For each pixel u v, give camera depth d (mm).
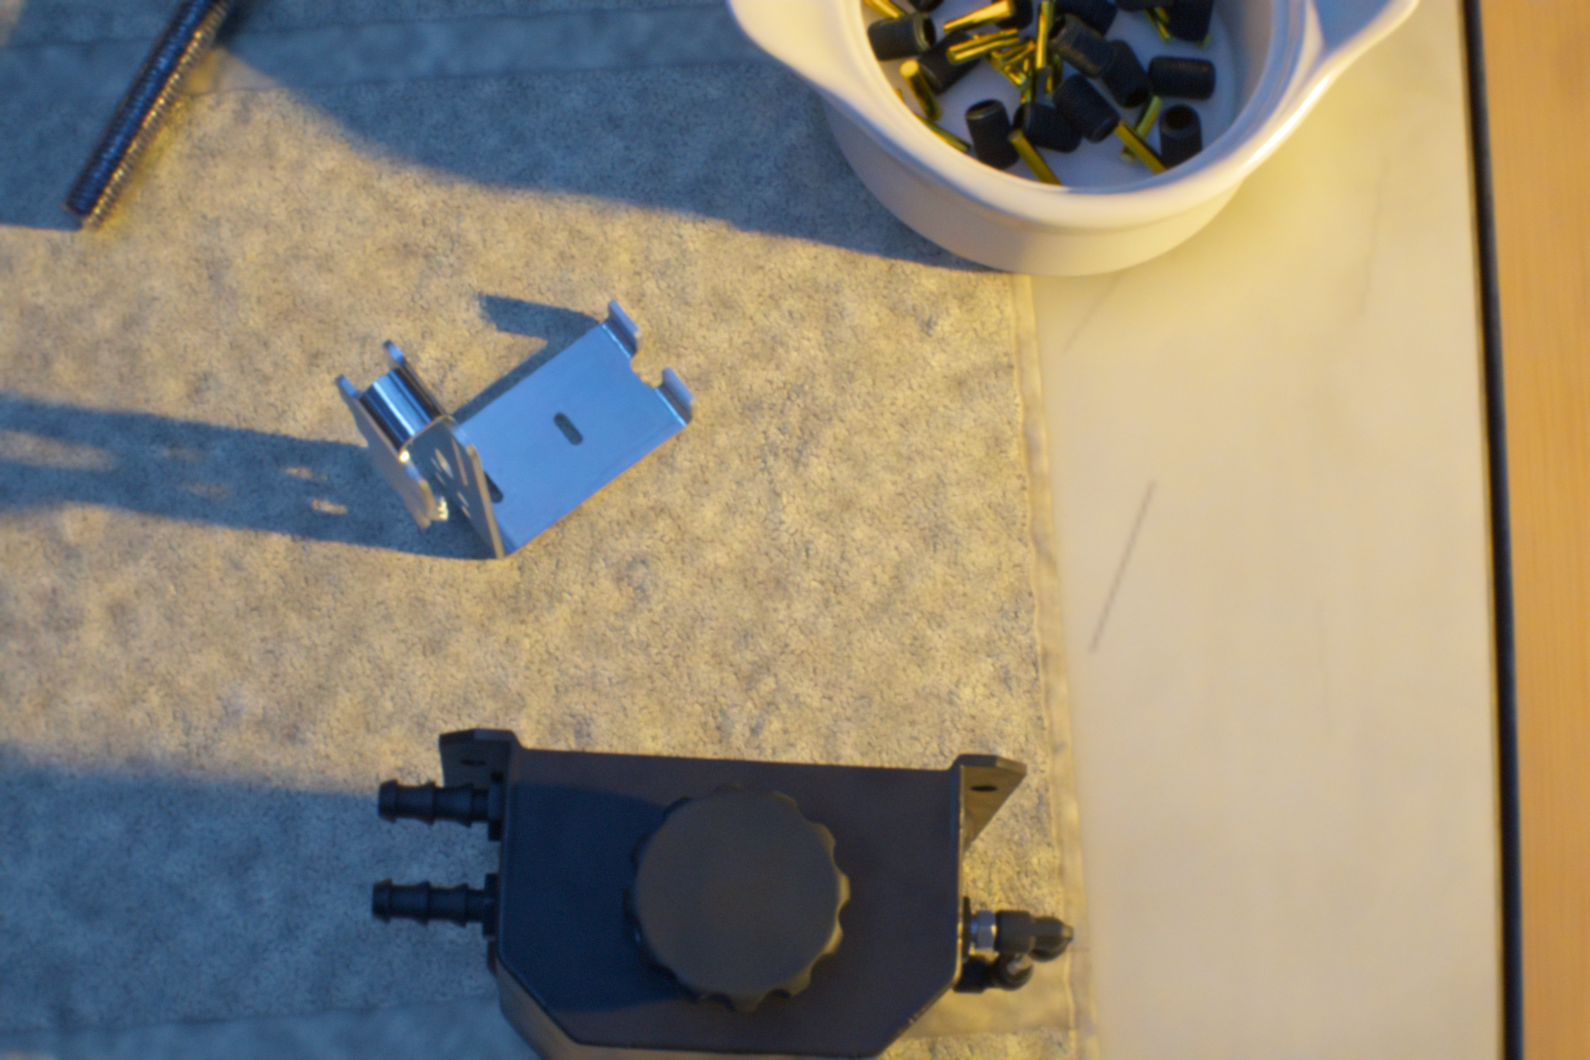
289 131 966
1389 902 903
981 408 943
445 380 942
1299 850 907
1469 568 935
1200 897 902
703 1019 762
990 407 943
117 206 957
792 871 750
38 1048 875
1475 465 946
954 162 890
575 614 920
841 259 957
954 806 784
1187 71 959
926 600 924
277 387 940
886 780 785
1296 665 924
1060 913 896
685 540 928
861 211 962
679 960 741
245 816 899
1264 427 948
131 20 978
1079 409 948
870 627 921
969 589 925
